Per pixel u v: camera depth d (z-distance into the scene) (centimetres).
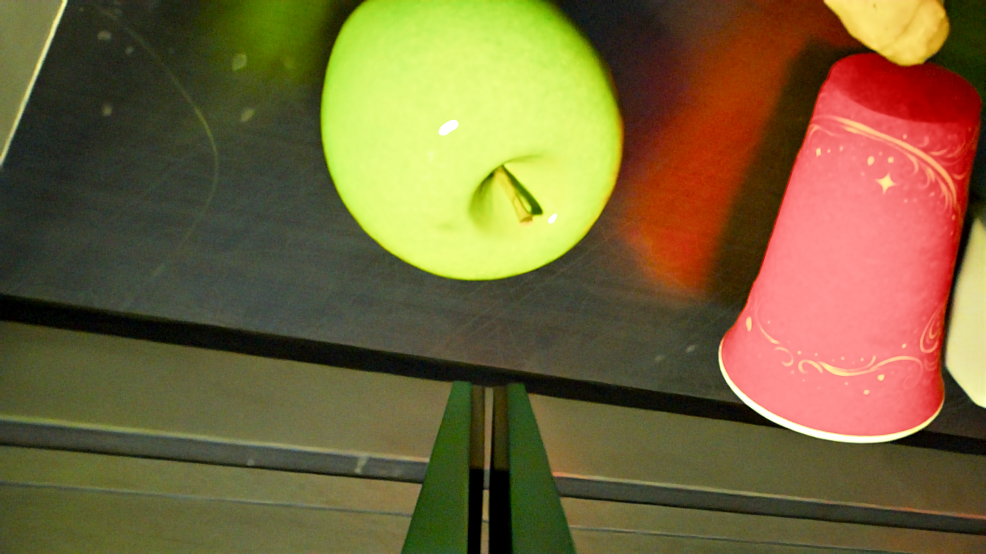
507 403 25.7
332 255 55.0
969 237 64.6
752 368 61.3
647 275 62.0
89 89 47.2
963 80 57.8
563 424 63.9
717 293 64.3
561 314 61.5
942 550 74.0
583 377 64.5
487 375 64.8
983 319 63.7
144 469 51.6
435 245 46.9
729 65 56.4
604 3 52.5
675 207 60.1
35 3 46.3
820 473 71.5
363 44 45.8
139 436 51.5
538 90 44.7
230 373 55.7
